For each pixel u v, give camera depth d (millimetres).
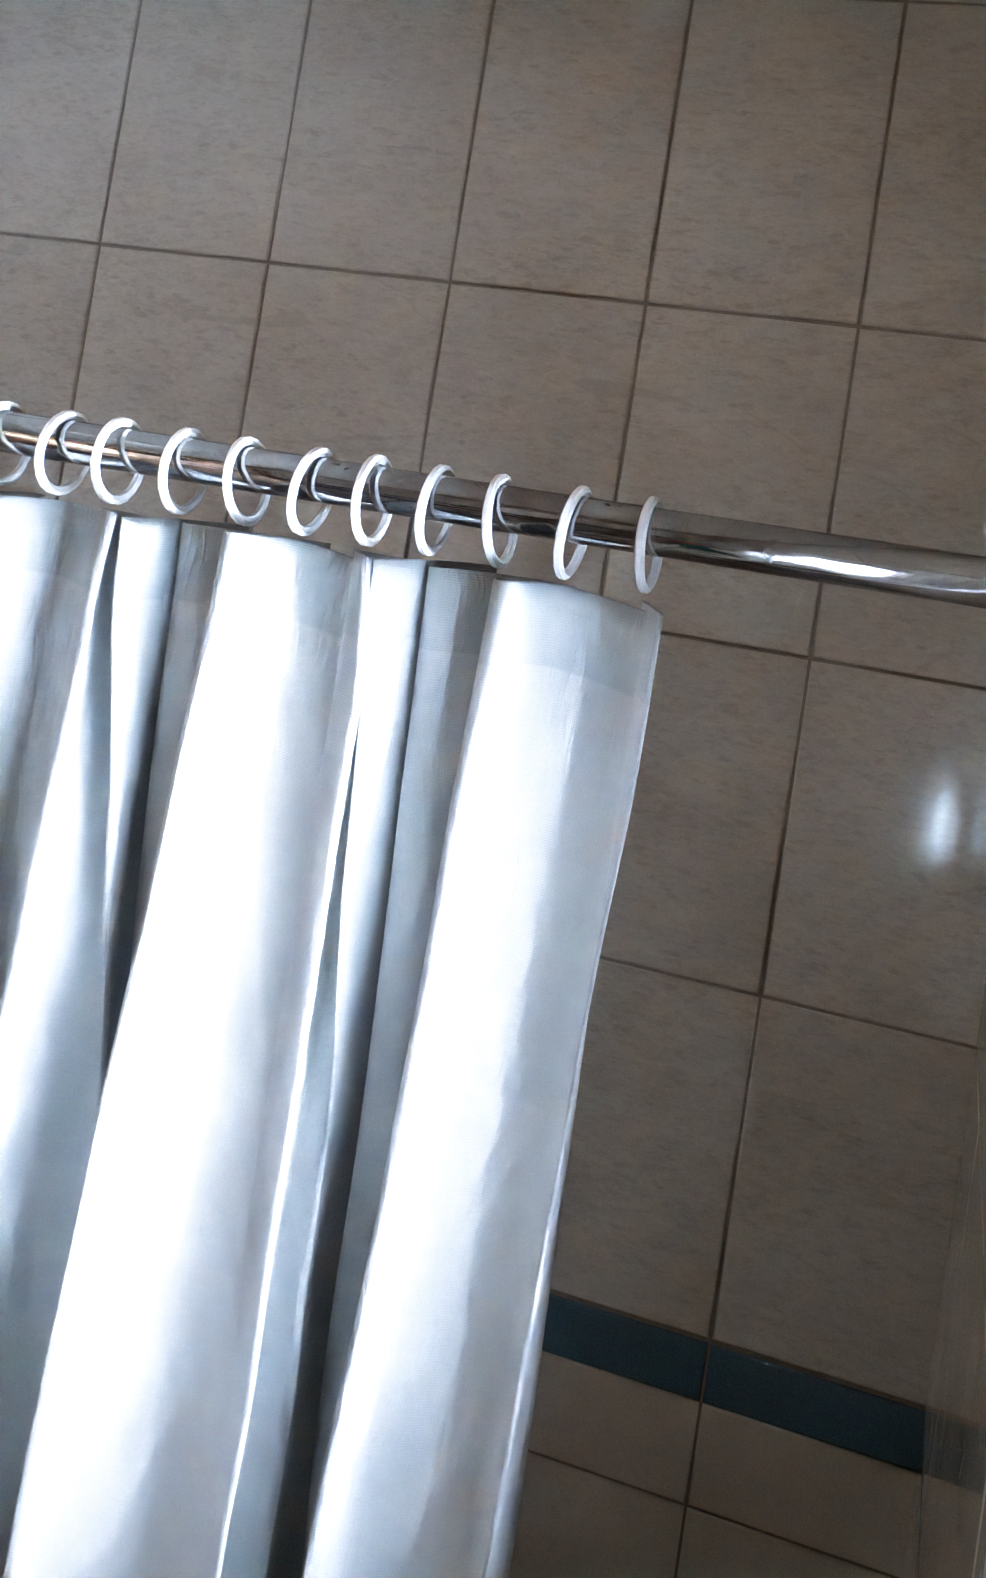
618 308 1320
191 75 1461
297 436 1398
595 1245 1259
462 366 1357
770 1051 1232
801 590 1256
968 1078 1188
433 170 1381
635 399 1310
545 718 714
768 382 1278
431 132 1384
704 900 1257
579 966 687
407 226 1383
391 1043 725
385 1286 674
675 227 1312
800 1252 1213
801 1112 1221
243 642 731
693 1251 1236
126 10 1488
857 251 1266
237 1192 706
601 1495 1242
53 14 1511
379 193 1394
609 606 707
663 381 1304
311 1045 757
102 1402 722
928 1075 1197
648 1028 1262
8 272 1502
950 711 1214
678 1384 1231
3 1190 779
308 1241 721
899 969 1209
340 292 1398
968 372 1232
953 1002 1196
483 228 1362
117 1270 719
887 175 1264
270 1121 691
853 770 1232
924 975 1204
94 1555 722
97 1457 722
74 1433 714
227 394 1422
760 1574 1201
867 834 1225
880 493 1244
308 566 751
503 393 1344
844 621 1244
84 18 1501
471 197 1368
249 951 737
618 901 1277
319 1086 749
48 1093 791
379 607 717
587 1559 1240
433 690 725
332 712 708
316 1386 788
